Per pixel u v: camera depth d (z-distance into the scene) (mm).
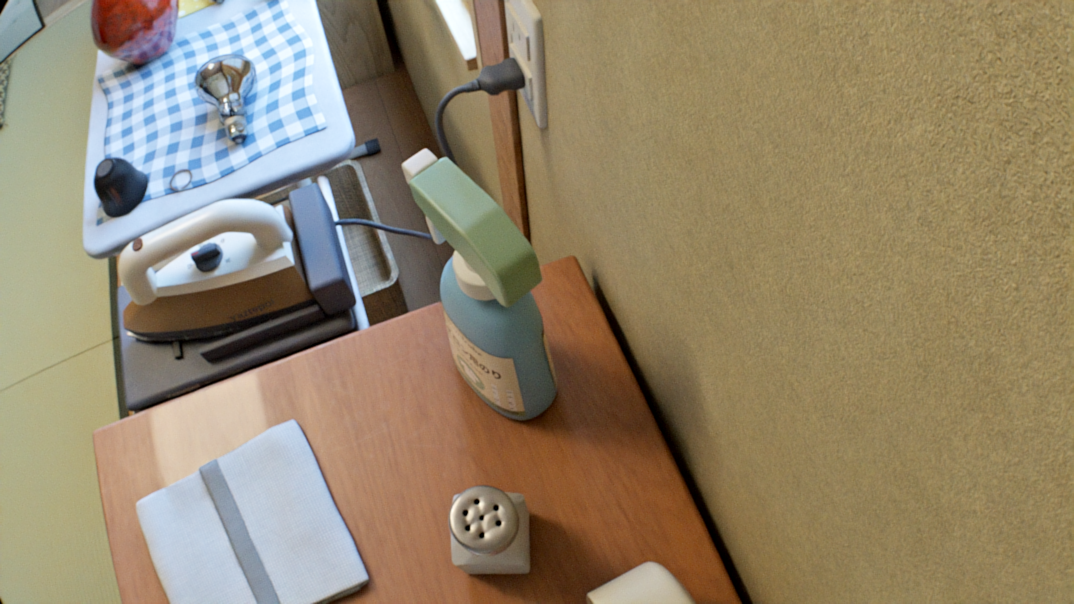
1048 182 129
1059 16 104
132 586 463
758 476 381
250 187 745
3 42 2140
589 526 481
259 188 749
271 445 504
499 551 398
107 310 1605
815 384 280
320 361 547
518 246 345
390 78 1908
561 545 475
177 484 491
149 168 765
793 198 247
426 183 355
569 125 506
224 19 888
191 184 747
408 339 553
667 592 359
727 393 386
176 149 776
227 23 882
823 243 238
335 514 484
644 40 322
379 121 1833
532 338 423
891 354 218
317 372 543
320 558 466
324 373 542
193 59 852
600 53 386
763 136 251
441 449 511
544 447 509
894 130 179
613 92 391
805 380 287
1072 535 143
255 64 835
